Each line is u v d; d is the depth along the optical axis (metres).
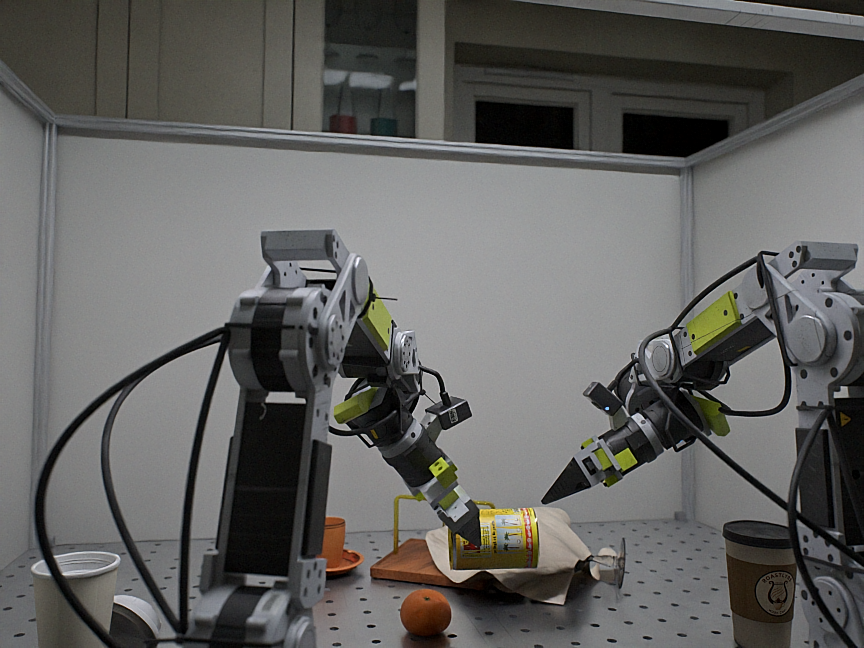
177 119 1.770
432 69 1.885
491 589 1.116
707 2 0.911
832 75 2.475
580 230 1.577
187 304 1.401
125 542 0.511
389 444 0.826
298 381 0.536
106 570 0.779
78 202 1.368
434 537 1.201
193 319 1.403
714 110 2.579
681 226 1.624
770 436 1.343
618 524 1.540
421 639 0.921
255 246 1.432
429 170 1.512
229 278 1.420
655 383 0.646
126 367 1.374
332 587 1.118
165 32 1.773
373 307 0.679
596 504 1.559
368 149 1.487
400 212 1.496
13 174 1.203
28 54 1.714
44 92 1.717
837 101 1.185
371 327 0.680
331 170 1.470
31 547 1.310
